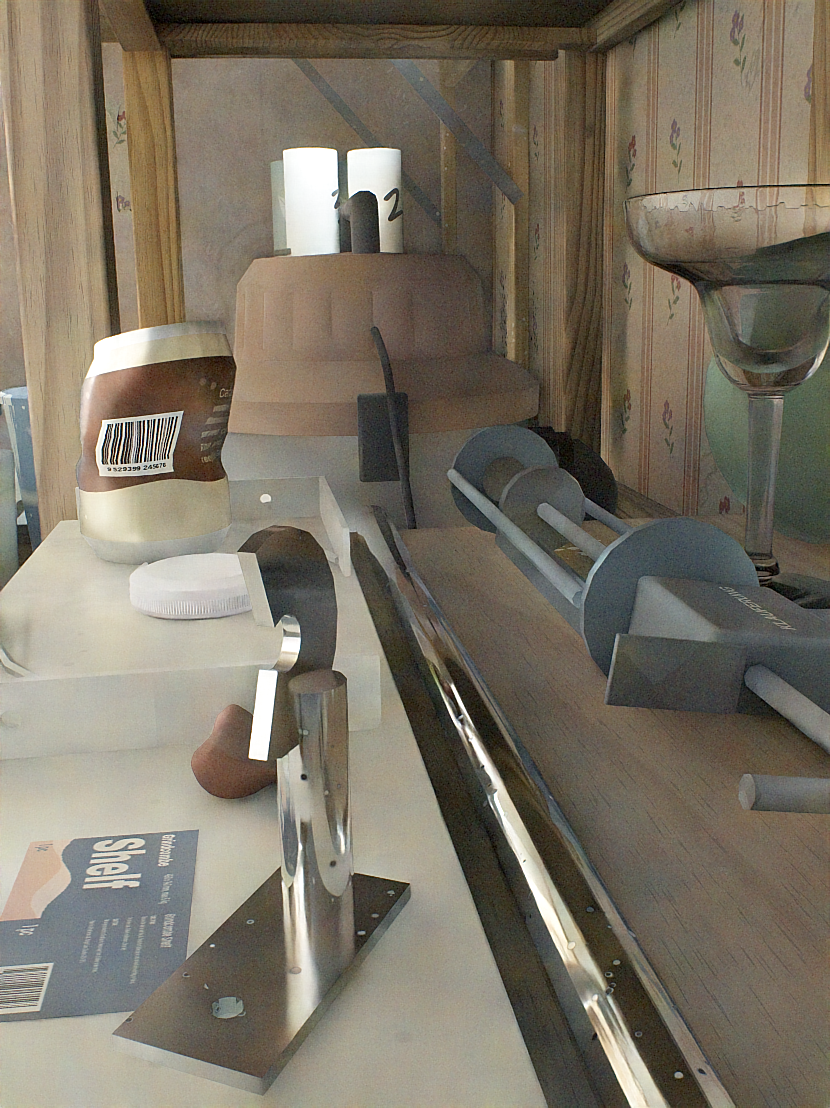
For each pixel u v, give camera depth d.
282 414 0.774
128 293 1.757
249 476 0.811
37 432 0.560
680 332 1.025
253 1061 0.155
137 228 1.077
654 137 1.061
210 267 1.767
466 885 0.206
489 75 1.760
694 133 0.965
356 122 1.709
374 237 0.818
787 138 0.796
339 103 1.699
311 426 0.770
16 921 0.195
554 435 0.922
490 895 0.235
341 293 0.790
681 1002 0.198
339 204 1.371
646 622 0.311
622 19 0.990
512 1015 0.168
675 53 0.996
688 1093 0.150
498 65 1.701
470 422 0.793
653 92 1.057
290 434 0.776
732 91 0.883
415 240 1.803
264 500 0.807
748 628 0.274
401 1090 0.153
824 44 0.601
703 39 0.932
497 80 1.713
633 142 1.121
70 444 0.564
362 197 0.816
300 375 0.787
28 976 0.179
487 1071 0.156
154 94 1.051
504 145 1.691
